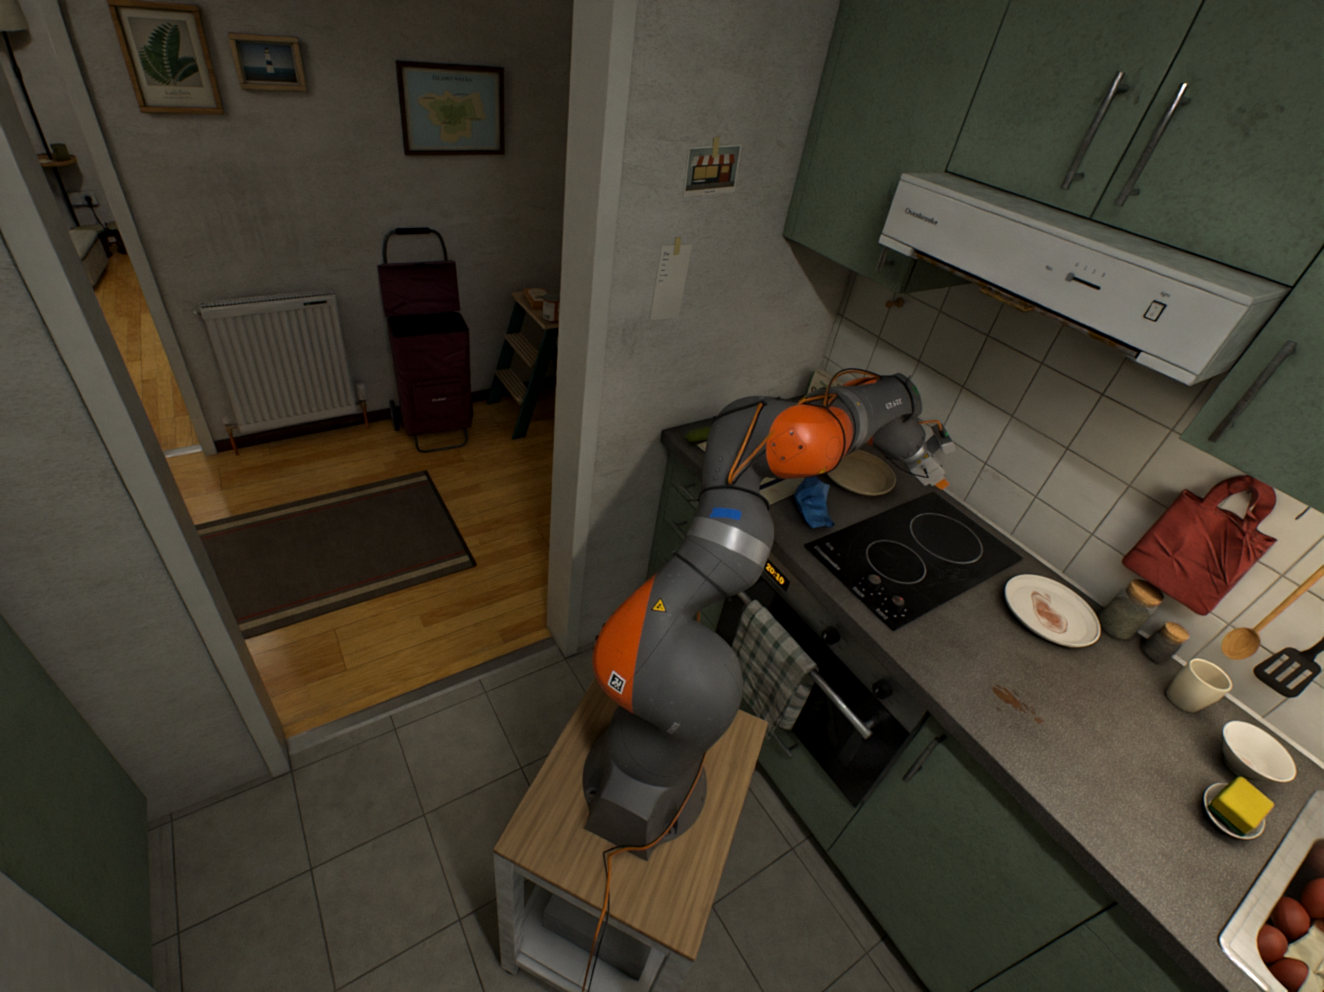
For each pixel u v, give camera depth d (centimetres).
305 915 157.8
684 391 181.6
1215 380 121.6
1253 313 84.4
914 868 145.3
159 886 158.6
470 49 251.5
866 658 138.7
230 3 207.7
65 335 96.9
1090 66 100.4
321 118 239.2
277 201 247.4
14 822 101.6
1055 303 101.1
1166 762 118.0
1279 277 87.8
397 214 273.6
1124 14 95.1
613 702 134.5
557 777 120.4
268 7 213.2
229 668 151.2
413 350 275.8
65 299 94.3
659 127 130.5
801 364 203.1
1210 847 105.8
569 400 168.5
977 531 165.5
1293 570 118.5
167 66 208.0
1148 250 94.1
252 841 169.2
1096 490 145.1
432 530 268.6
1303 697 121.6
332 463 295.3
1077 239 96.2
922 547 157.7
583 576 204.7
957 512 171.0
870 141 137.0
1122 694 129.5
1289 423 90.7
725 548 97.2
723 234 155.8
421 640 225.9
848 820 162.0
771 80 137.6
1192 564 127.5
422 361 280.8
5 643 115.5
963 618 141.1
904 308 176.4
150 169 221.7
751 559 98.1
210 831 169.8
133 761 154.8
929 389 176.0
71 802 122.8
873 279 145.3
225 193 237.1
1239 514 123.5
